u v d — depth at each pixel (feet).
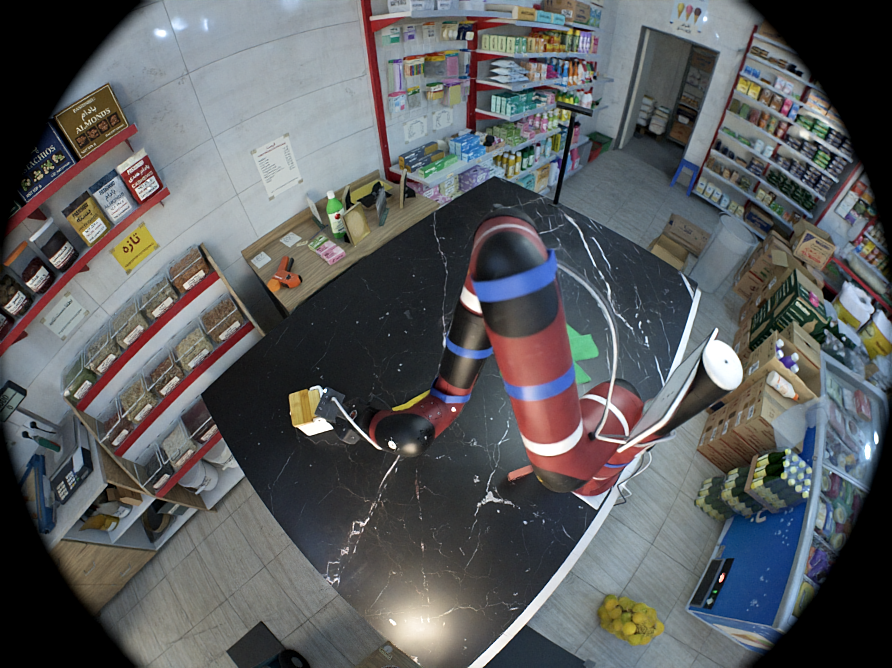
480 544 2.491
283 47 3.144
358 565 2.381
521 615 2.085
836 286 5.437
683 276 4.273
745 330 6.424
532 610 2.104
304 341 3.763
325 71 3.932
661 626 2.765
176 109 2.627
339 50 3.804
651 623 2.842
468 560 2.411
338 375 3.494
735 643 2.829
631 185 11.467
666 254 7.948
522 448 2.988
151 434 3.670
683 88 13.013
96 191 2.132
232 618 3.765
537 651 3.628
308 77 3.808
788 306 4.509
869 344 4.313
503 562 2.384
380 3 3.540
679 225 9.431
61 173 1.599
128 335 3.269
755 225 9.487
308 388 3.406
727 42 5.935
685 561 4.173
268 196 4.724
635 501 5.063
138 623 3.160
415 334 3.774
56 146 1.411
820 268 5.112
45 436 2.644
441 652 1.902
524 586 2.239
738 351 6.323
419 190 6.326
